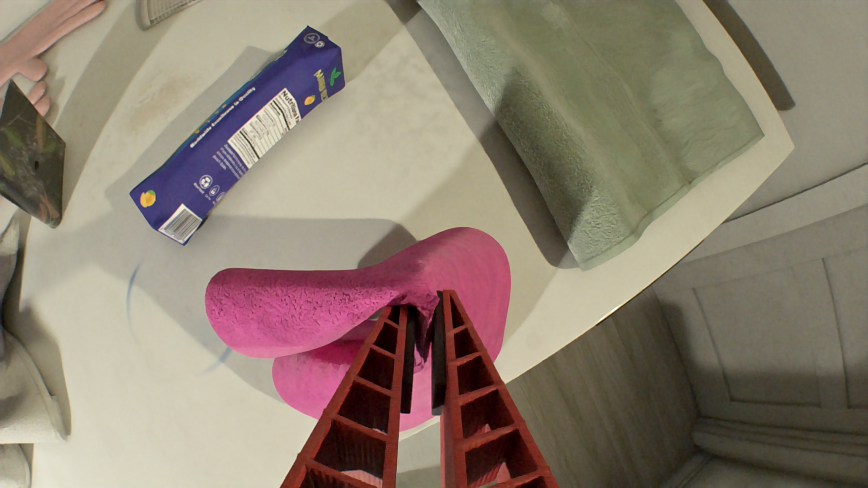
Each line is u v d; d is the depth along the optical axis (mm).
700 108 326
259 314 98
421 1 284
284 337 101
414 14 301
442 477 61
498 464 60
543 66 286
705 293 1043
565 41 302
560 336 261
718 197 315
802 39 405
